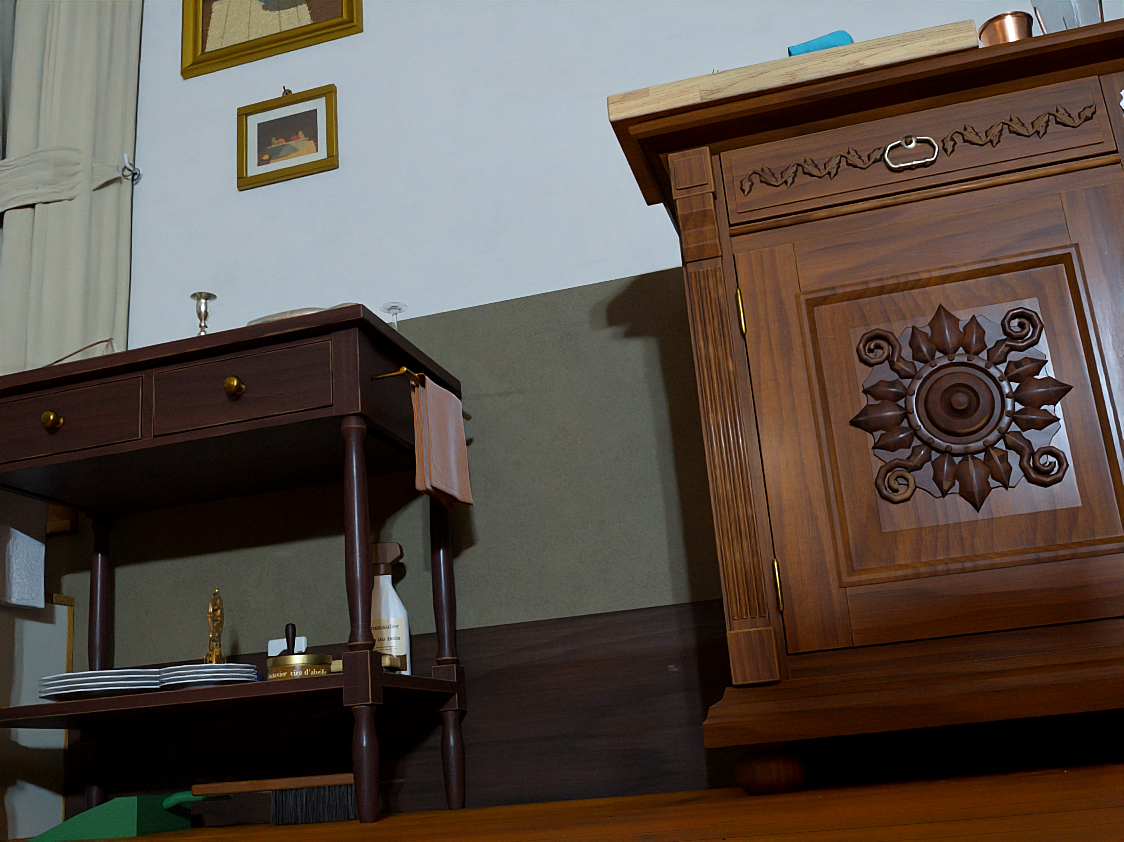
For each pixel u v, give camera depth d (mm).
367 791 1714
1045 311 1543
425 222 2447
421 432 1954
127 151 2691
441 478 1970
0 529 2229
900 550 1521
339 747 2190
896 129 1661
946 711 1418
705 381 1639
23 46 2629
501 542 2218
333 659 2242
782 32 2326
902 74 1622
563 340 2288
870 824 807
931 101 1657
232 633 2330
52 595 2395
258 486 2283
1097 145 1576
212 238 2595
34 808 2238
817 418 1587
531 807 1819
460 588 2217
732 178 1717
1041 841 574
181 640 2358
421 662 2186
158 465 2083
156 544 2433
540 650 2126
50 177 2536
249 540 2373
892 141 1658
